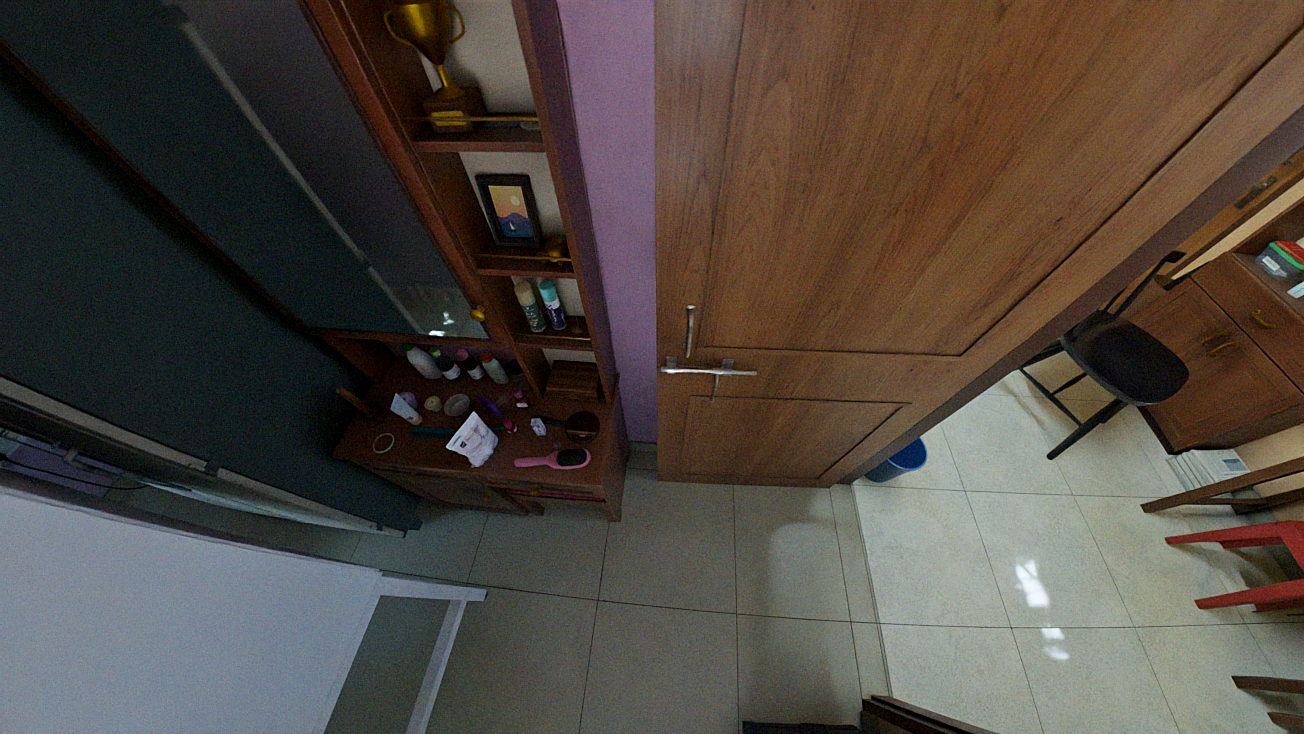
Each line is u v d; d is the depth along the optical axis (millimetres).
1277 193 1575
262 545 699
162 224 716
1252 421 1469
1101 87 401
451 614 1289
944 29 376
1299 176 1499
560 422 1158
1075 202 522
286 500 1033
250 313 914
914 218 567
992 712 1252
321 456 1148
